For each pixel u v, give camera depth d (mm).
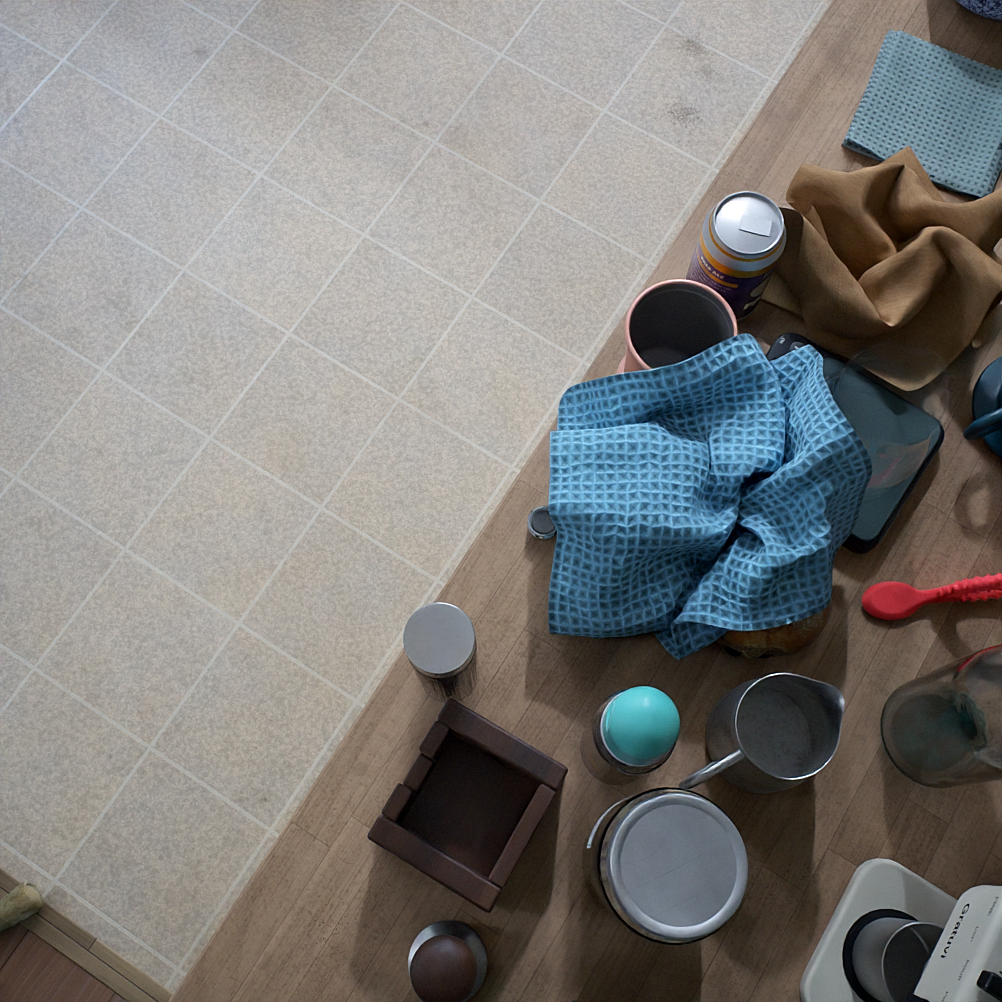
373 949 823
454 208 2046
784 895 838
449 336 1969
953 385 964
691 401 863
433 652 736
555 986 817
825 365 942
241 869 1699
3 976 1649
